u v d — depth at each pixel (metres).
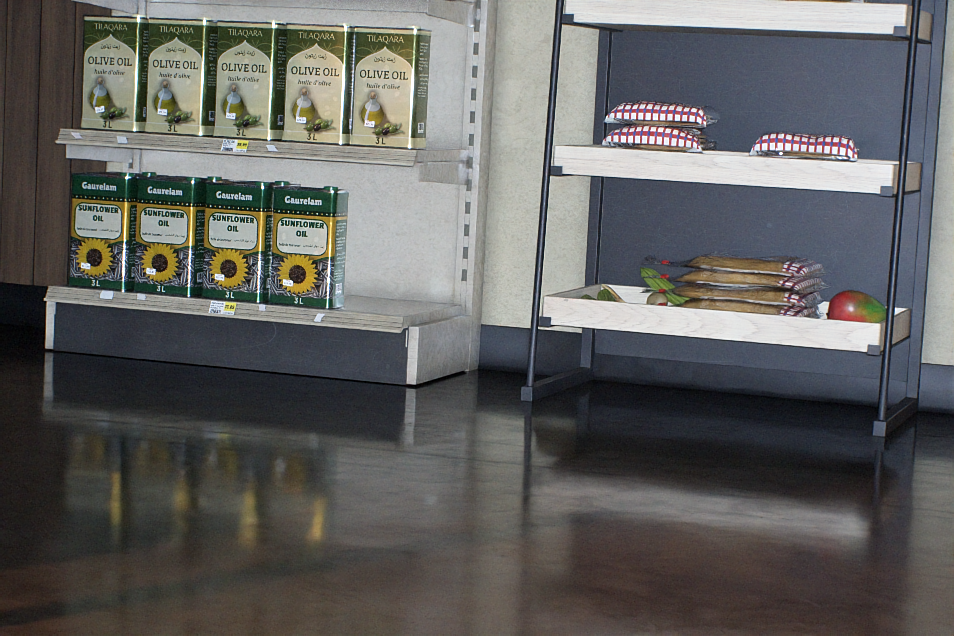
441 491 3.421
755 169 4.342
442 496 3.379
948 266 4.634
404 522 3.159
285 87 4.693
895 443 4.178
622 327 4.440
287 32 4.681
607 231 4.866
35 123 5.333
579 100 4.876
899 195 4.254
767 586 2.858
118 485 3.332
